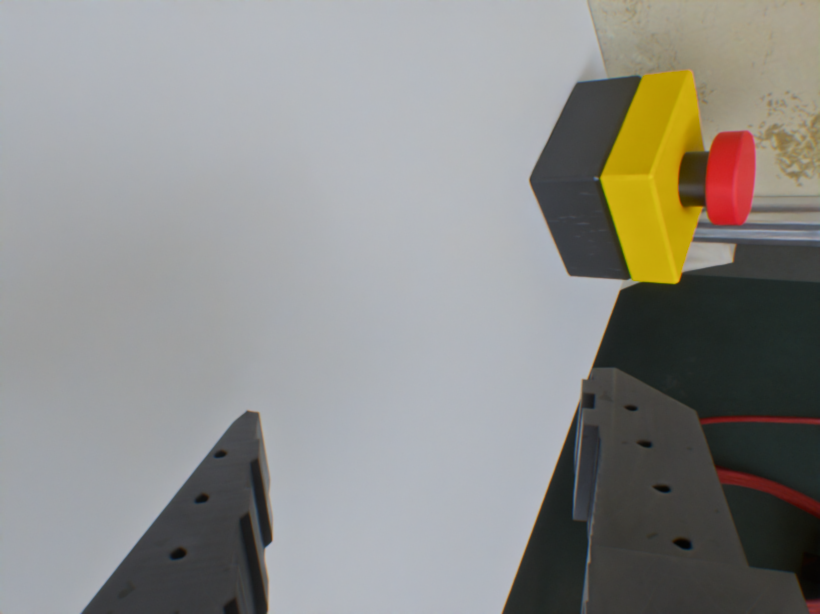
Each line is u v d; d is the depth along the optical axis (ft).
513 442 1.009
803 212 1.184
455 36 0.780
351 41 0.642
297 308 0.621
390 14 0.684
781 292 6.187
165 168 0.498
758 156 1.162
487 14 0.830
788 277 6.251
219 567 0.245
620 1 1.041
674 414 0.325
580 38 1.054
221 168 0.538
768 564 4.902
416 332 0.778
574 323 1.151
